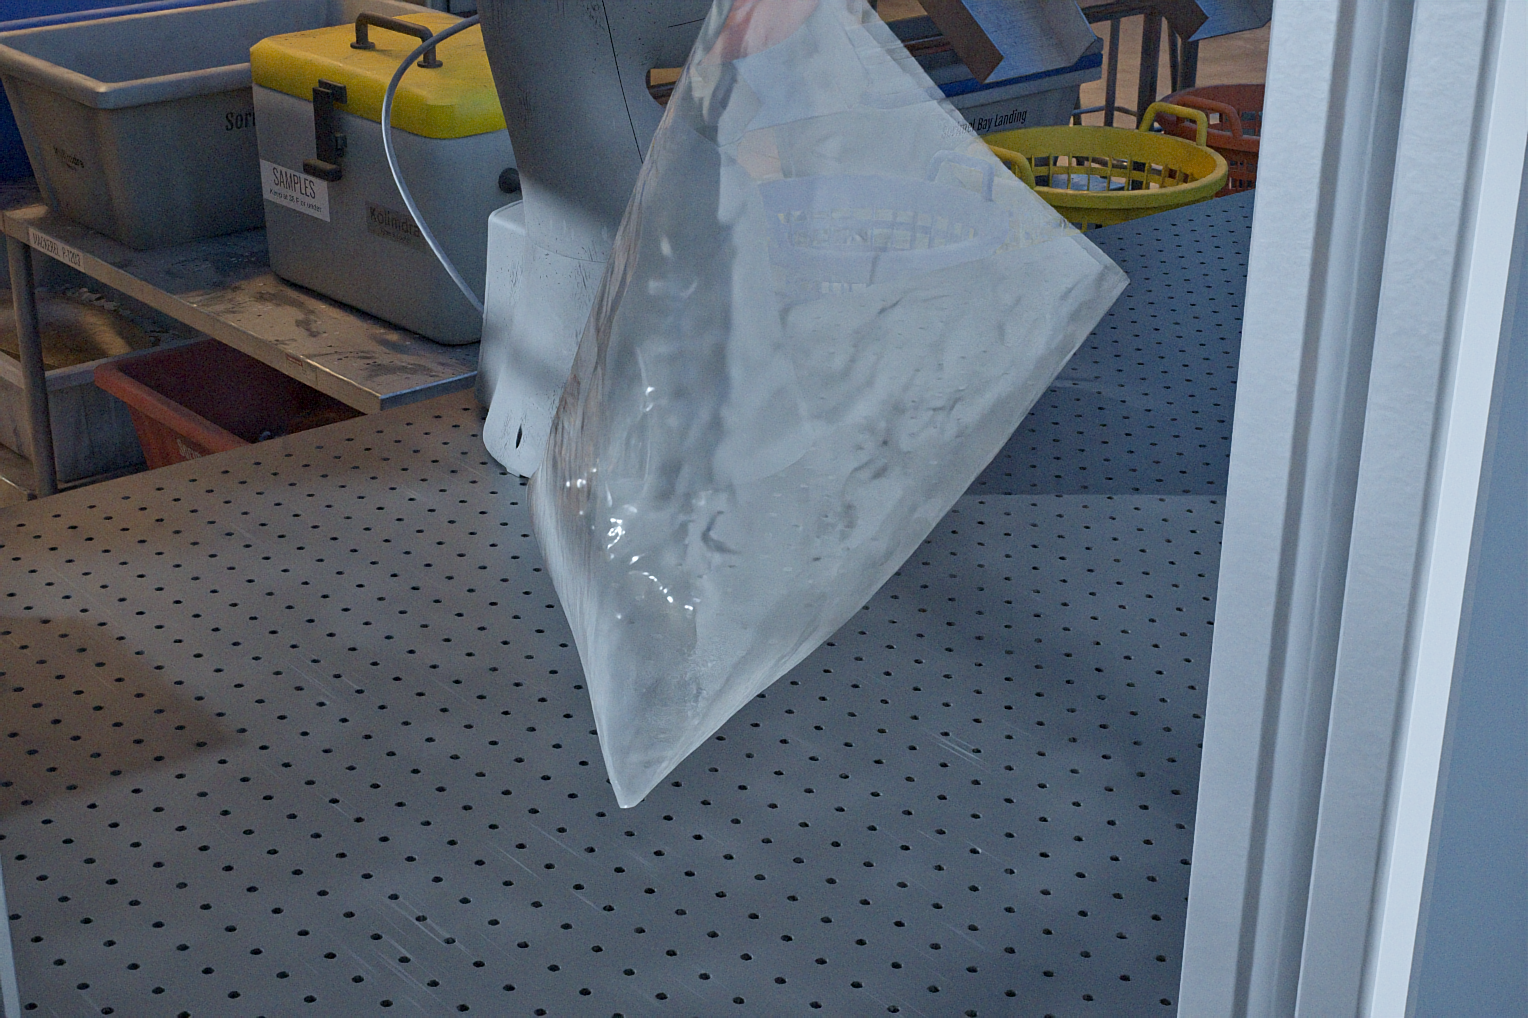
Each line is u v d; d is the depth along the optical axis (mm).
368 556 1539
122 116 3028
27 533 1568
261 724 1327
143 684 1370
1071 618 1463
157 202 3126
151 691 1362
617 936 1133
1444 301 257
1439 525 265
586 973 1105
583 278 1616
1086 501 1636
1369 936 288
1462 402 258
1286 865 304
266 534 1571
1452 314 257
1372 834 283
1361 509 273
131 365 3443
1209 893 307
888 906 1160
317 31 2978
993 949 1126
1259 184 272
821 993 1091
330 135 2800
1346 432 280
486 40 1591
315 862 1193
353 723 1329
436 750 1301
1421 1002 287
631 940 1130
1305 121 265
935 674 1391
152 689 1364
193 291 2990
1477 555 263
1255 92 4486
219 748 1301
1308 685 294
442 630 1439
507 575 1514
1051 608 1476
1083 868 1194
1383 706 277
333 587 1495
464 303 2772
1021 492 1650
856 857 1202
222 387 3543
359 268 2873
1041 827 1231
